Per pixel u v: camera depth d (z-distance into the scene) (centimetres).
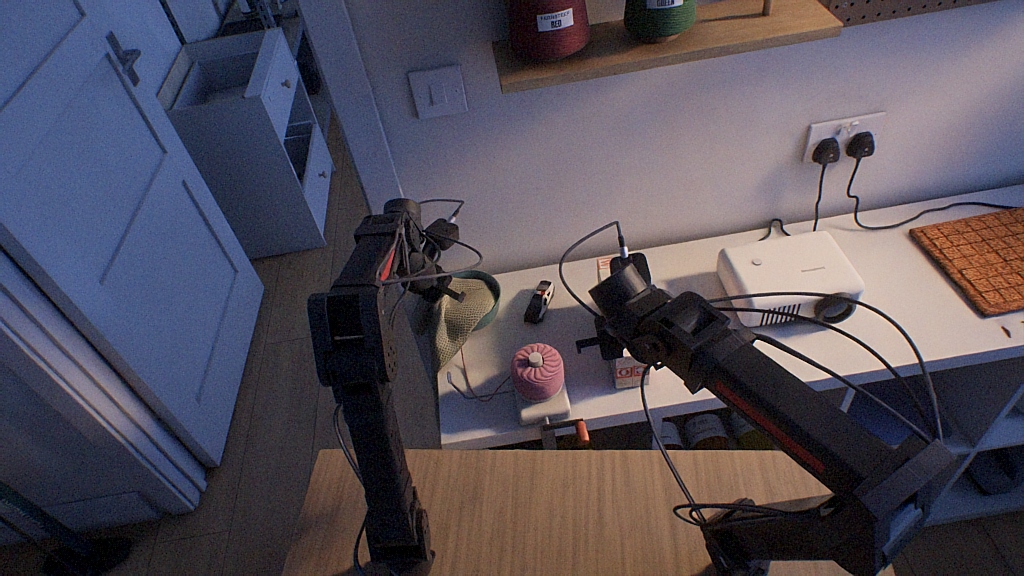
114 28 182.5
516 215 131.6
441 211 128.7
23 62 147.4
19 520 187.6
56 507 186.3
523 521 100.1
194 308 206.4
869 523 53.6
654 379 116.5
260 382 227.4
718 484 100.4
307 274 263.4
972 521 166.9
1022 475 160.8
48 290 146.8
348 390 80.3
